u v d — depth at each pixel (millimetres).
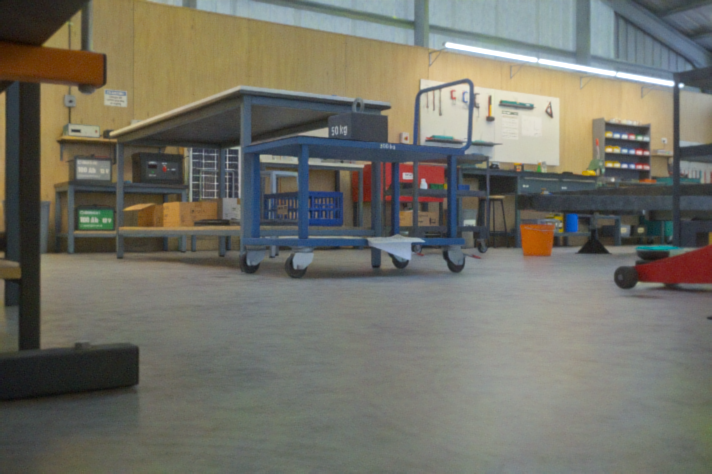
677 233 3336
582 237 10935
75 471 643
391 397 931
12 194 2054
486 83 9933
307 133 8455
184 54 7709
